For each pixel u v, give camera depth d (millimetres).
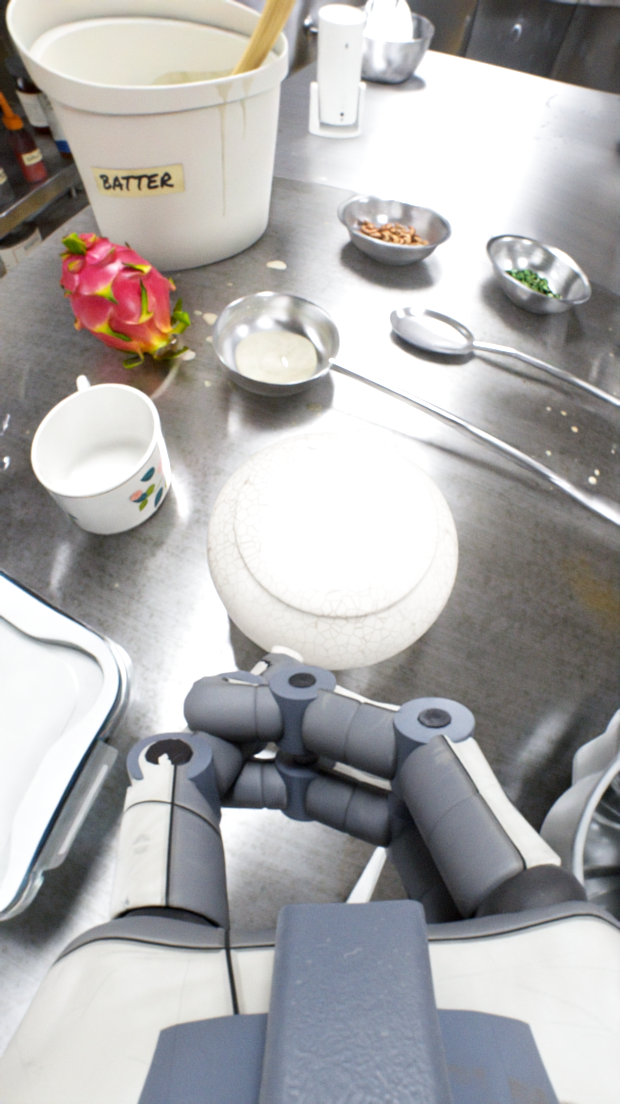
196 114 297
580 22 1225
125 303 348
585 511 365
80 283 337
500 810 86
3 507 343
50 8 332
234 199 397
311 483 265
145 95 273
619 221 584
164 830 92
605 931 52
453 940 54
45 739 228
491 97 765
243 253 464
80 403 322
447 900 89
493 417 393
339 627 246
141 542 338
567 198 593
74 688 239
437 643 321
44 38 328
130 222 390
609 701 309
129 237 409
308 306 386
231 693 127
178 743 120
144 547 337
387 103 706
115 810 271
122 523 327
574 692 311
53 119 1071
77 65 351
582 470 380
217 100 290
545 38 1261
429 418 389
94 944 56
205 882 84
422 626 260
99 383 390
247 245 464
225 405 384
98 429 350
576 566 346
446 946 52
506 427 390
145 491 317
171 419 377
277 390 361
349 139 614
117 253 340
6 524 338
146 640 313
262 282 445
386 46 682
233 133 328
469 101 746
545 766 292
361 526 257
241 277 447
